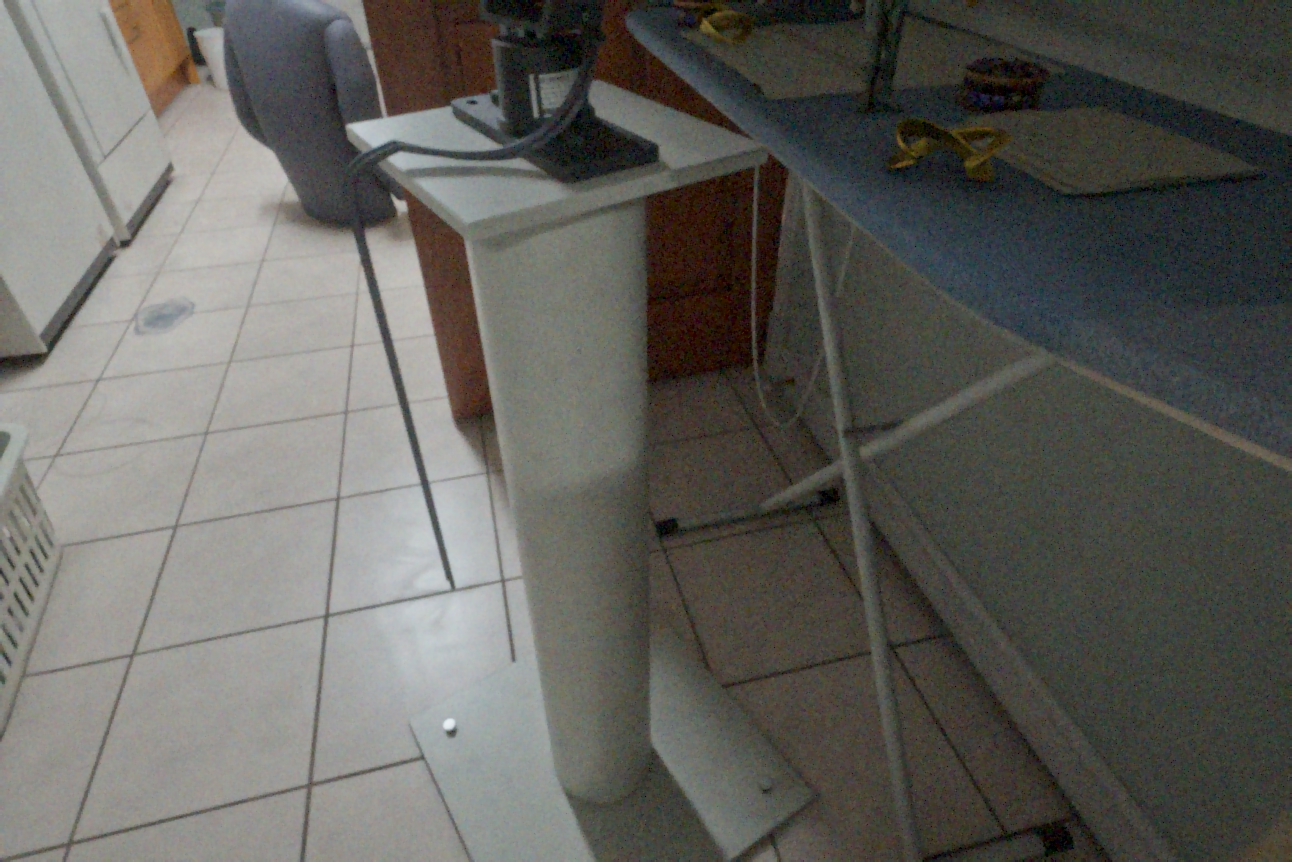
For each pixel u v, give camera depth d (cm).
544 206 44.9
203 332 210.6
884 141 60.4
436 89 132.4
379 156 49.0
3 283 185.2
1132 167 52.6
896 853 100.8
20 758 113.5
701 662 122.9
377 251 250.5
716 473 160.9
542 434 63.9
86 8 249.6
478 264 56.7
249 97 243.7
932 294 119.8
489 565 141.6
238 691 121.5
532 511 70.8
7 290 186.4
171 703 120.1
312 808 106.7
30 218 200.6
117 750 114.1
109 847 103.3
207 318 216.8
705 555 142.7
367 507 154.4
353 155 246.7
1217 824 84.6
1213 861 86.0
